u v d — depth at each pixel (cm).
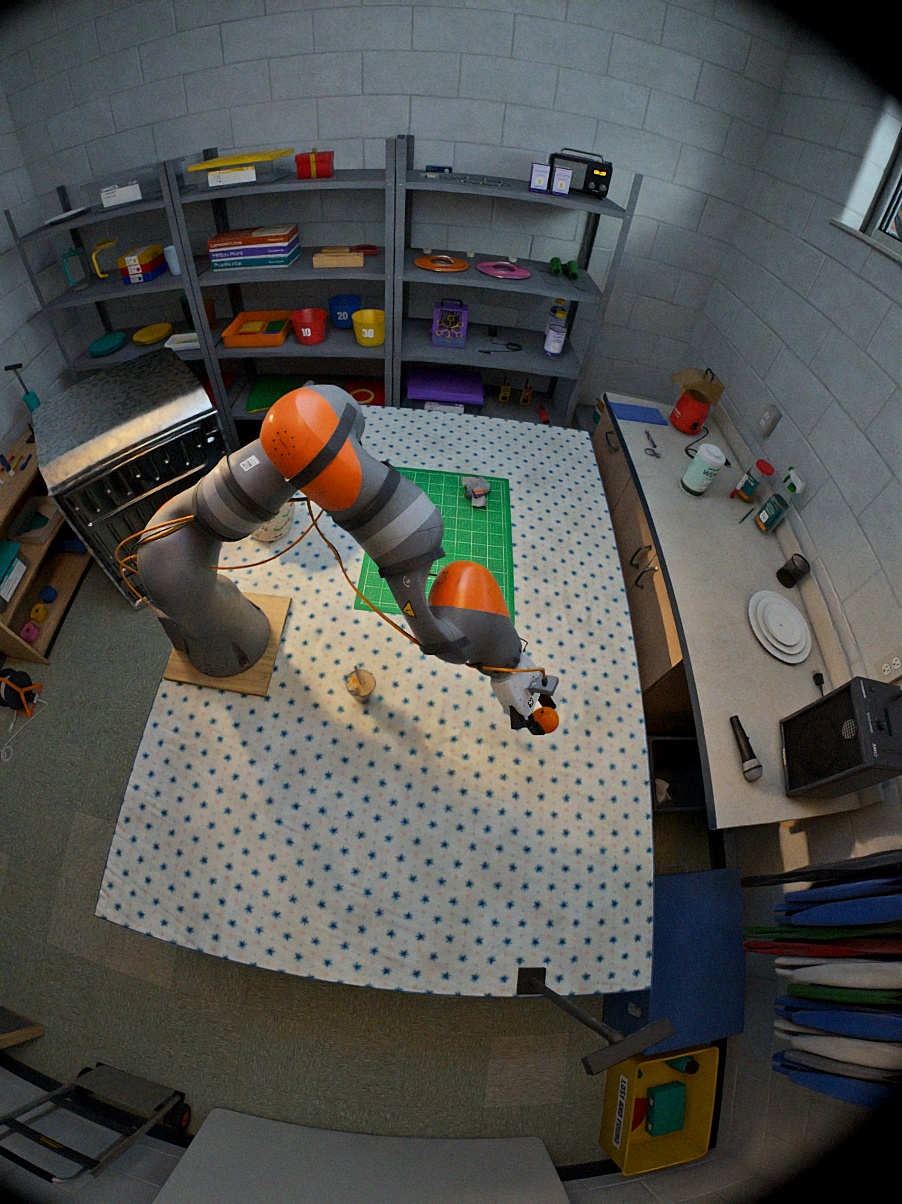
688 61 88.7
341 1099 108.1
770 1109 67.6
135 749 180.1
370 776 102.1
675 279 174.9
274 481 73.5
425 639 73.7
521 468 160.0
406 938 82.3
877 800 80.4
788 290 120.9
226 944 79.8
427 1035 123.1
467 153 144.5
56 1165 53.7
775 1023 60.9
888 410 85.9
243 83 119.0
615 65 99.6
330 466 61.2
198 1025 120.6
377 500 65.3
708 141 115.2
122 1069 105.6
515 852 92.4
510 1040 120.9
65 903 140.4
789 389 130.9
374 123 136.2
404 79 118.8
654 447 163.6
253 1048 117.7
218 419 171.4
